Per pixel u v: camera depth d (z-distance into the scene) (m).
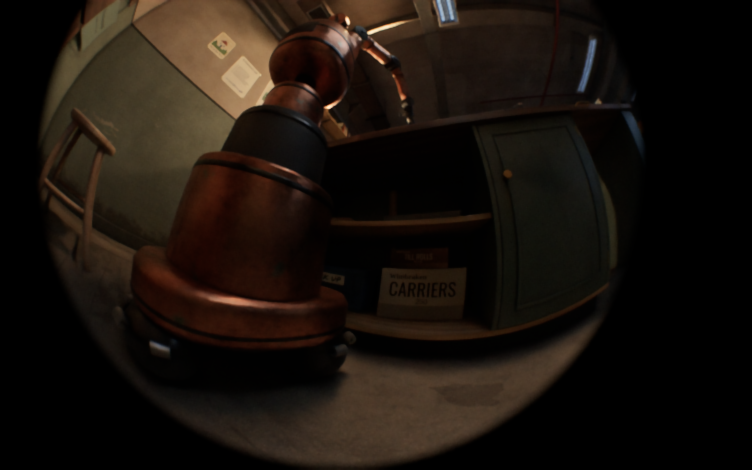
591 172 0.220
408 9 1.837
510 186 0.442
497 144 0.528
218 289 0.186
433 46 1.964
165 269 0.153
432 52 2.050
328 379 0.238
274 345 0.176
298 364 0.228
